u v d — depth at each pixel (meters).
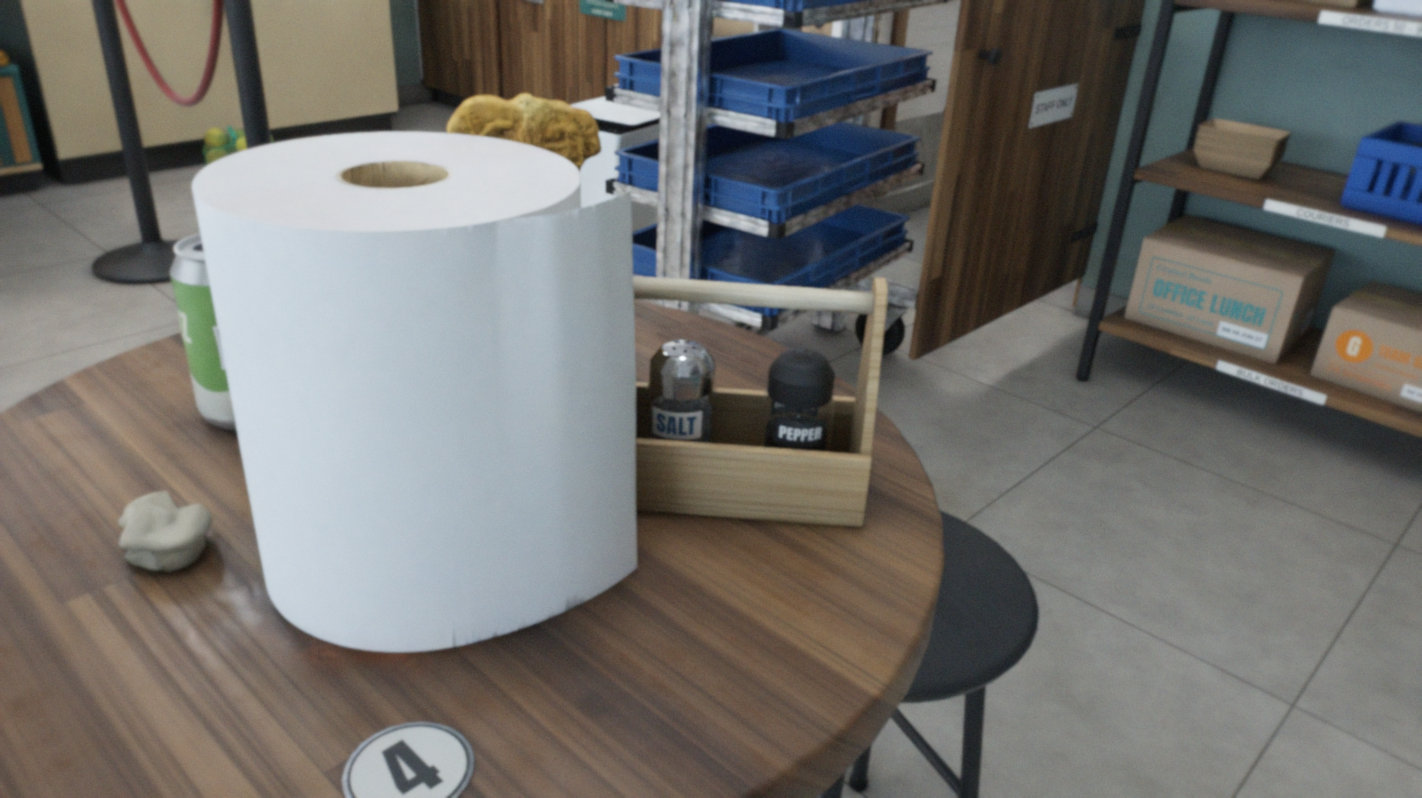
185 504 0.581
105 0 2.553
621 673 0.478
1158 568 1.831
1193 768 1.420
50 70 3.291
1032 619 0.984
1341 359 2.149
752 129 1.855
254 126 2.148
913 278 3.066
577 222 0.431
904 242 2.413
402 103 4.746
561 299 0.439
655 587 0.535
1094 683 1.562
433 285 0.406
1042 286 2.625
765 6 1.776
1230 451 2.222
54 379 2.261
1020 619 0.982
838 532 0.587
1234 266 2.237
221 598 0.511
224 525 0.565
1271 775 1.415
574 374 0.460
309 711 0.448
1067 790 1.376
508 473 0.460
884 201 3.509
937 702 1.512
